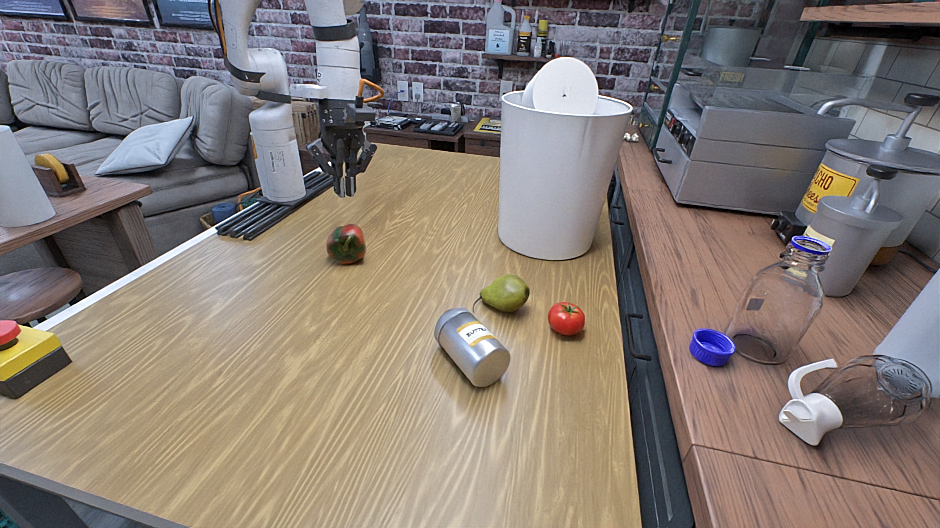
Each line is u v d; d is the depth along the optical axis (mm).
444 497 435
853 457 463
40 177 1195
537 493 443
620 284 1161
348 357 602
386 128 2249
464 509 426
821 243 522
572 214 798
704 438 476
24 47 3068
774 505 413
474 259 855
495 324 680
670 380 573
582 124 696
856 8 896
